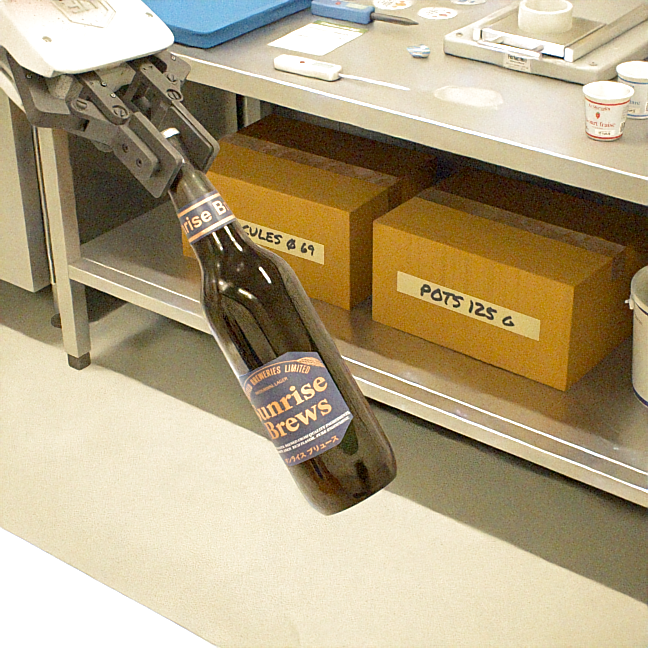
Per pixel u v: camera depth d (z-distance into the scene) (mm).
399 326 2532
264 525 2458
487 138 1995
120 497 2532
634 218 2466
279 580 2332
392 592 2304
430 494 2529
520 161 1977
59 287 2817
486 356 2431
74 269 2762
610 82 1986
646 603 2275
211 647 966
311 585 2321
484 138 1998
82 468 2609
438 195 2557
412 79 2192
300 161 2696
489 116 2057
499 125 2027
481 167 2926
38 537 2437
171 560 2379
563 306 2283
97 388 2845
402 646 2195
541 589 2306
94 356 2952
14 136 2727
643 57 2246
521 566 2356
